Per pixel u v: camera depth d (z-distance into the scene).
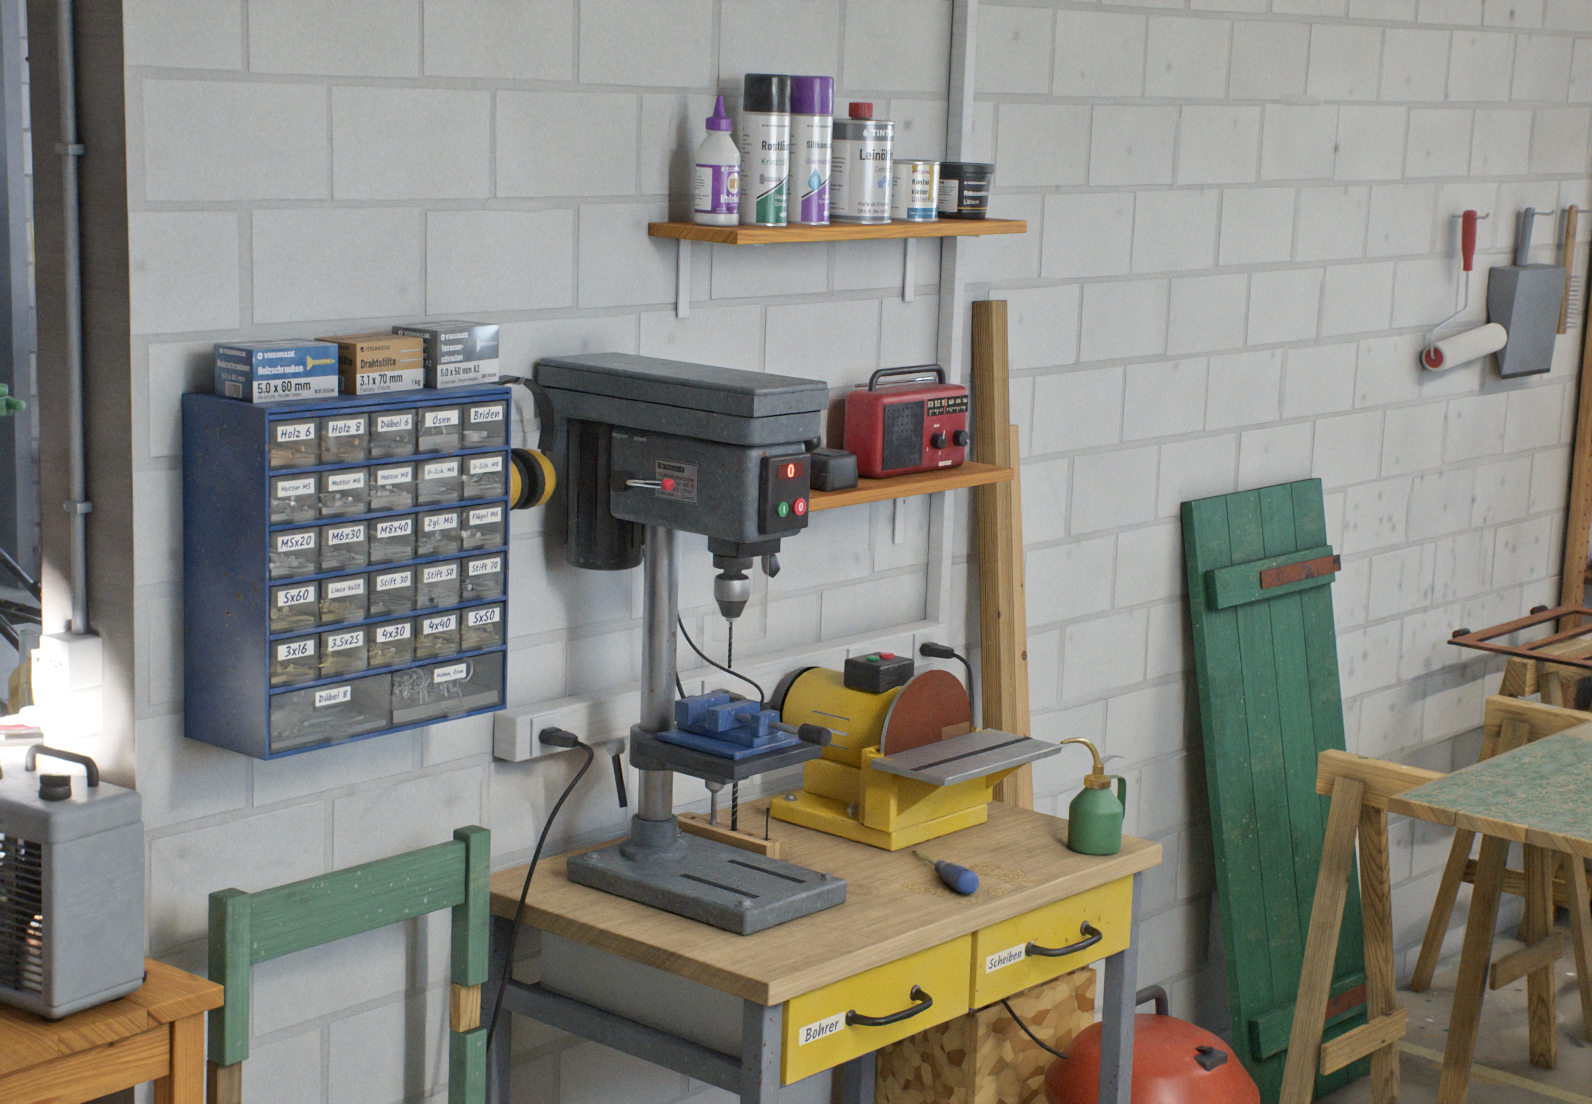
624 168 3.550
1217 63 4.607
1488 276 5.488
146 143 2.982
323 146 3.166
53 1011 2.876
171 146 3.007
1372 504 5.264
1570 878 5.315
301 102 3.133
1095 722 4.622
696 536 3.765
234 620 3.049
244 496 3.010
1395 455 5.304
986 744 3.755
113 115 2.972
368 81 3.205
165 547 3.078
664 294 3.643
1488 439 5.598
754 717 3.356
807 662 3.924
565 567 3.574
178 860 3.159
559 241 3.478
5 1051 2.817
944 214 3.945
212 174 3.053
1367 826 4.523
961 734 3.809
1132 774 4.738
